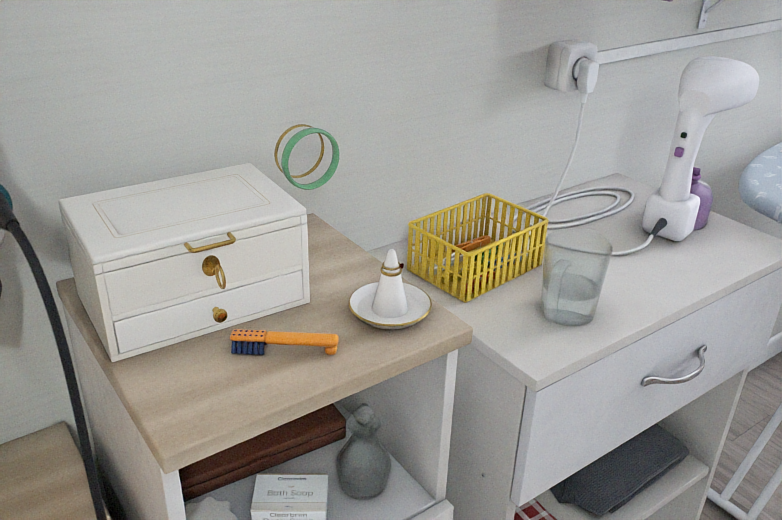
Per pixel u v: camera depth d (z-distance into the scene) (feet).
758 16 5.060
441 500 3.137
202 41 2.824
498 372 3.085
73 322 2.788
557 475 3.332
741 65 3.730
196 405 2.245
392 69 3.411
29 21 2.449
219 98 2.963
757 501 5.842
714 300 3.536
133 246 2.297
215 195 2.649
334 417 3.384
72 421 3.178
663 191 3.886
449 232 3.731
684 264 3.735
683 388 3.770
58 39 2.523
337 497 3.111
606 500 4.347
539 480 3.248
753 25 4.997
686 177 3.796
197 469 3.078
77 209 2.517
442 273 3.568
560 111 4.240
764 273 3.759
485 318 3.250
